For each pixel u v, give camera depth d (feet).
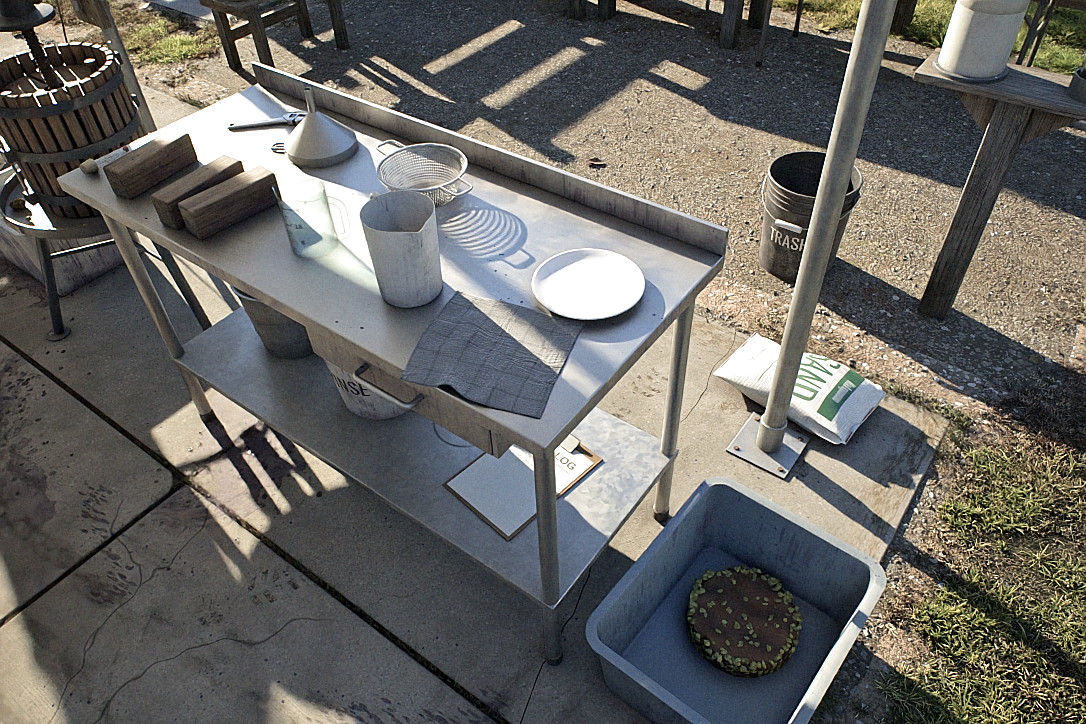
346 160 6.154
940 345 8.505
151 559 6.905
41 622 6.506
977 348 8.436
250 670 6.155
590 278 4.951
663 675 6.003
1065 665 5.966
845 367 7.813
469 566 6.751
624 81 13.328
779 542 6.250
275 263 5.219
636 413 7.944
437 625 6.372
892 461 7.407
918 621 6.263
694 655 6.108
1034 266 9.420
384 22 15.541
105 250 9.776
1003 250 9.662
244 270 5.175
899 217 10.232
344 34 14.521
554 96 13.014
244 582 6.712
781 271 9.331
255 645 6.301
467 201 5.680
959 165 11.087
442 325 4.703
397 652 6.221
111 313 9.348
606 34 14.767
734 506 6.383
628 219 5.419
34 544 7.055
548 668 6.088
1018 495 6.969
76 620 6.509
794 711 5.582
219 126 6.627
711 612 6.152
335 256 5.254
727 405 7.981
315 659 6.202
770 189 8.908
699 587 6.307
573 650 6.185
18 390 8.468
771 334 8.699
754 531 6.376
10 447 7.890
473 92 13.216
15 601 6.652
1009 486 7.131
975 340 8.542
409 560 6.812
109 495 7.420
